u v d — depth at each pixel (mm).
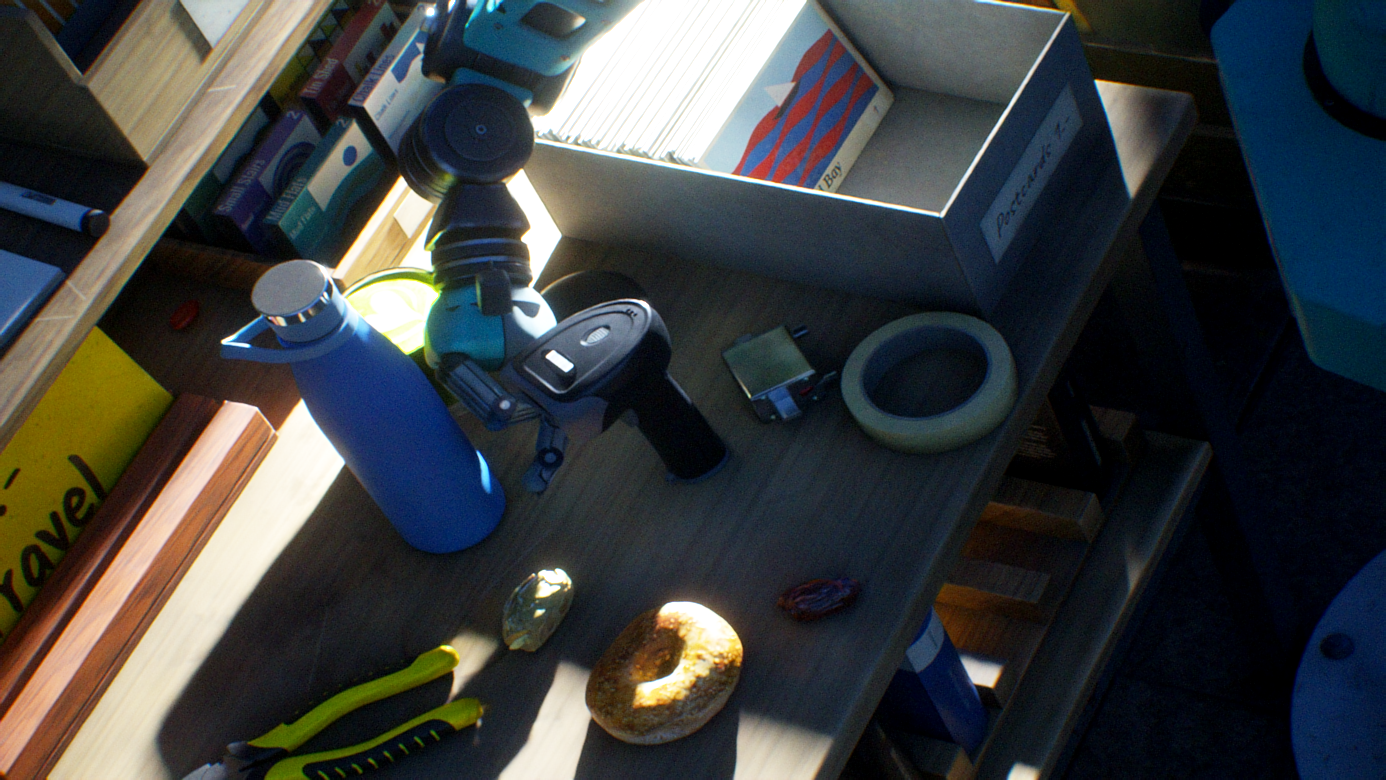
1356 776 2547
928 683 2151
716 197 2035
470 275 1967
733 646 1890
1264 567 2525
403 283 2067
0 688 2015
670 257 2135
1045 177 2040
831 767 1863
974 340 1993
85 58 2049
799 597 1906
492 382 1956
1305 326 1816
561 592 1956
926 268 1999
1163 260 2202
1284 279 1821
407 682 1961
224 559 2080
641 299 2088
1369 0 1772
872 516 1955
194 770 1980
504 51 1988
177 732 2002
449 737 1941
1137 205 2060
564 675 1946
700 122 2053
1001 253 2014
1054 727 2243
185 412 2120
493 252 1971
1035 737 2242
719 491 2000
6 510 2039
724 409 2041
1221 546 2501
